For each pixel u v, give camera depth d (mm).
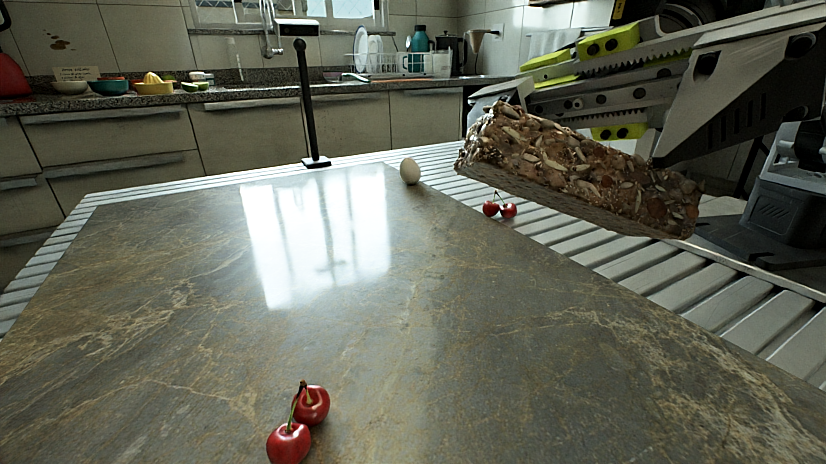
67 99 1101
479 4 2045
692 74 150
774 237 436
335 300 376
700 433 234
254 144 1411
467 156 174
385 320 345
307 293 388
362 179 762
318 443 234
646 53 188
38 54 1407
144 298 385
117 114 1144
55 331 338
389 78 1801
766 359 293
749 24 152
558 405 257
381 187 711
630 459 220
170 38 1593
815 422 239
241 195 684
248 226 552
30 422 250
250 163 1430
